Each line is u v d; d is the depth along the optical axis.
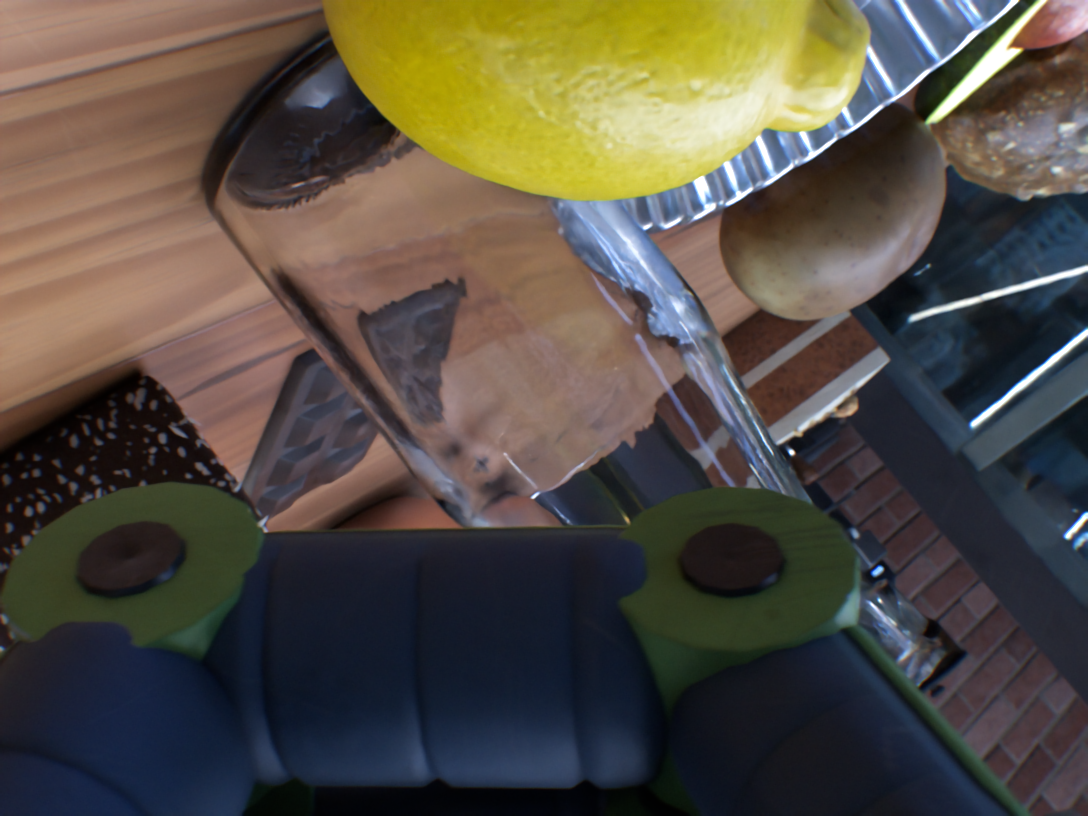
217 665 0.085
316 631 0.085
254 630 0.086
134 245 0.290
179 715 0.082
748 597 0.082
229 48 0.252
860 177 0.521
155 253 0.299
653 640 0.081
